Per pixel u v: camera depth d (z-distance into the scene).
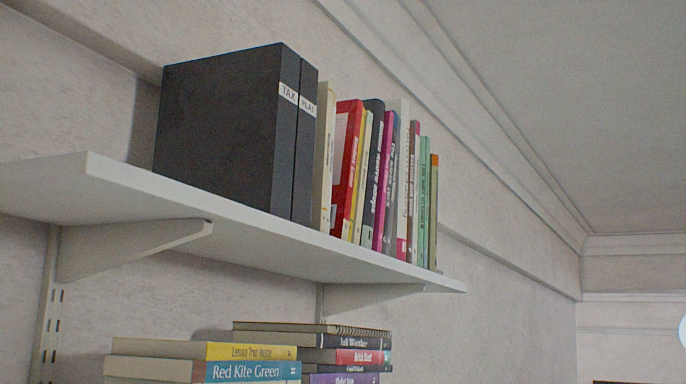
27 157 0.687
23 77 0.688
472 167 1.997
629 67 1.630
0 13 0.668
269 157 0.701
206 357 0.578
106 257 0.664
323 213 0.791
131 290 0.805
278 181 0.704
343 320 1.293
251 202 0.700
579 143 2.224
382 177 0.956
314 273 1.049
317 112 0.821
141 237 0.647
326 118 0.813
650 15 1.380
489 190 2.159
